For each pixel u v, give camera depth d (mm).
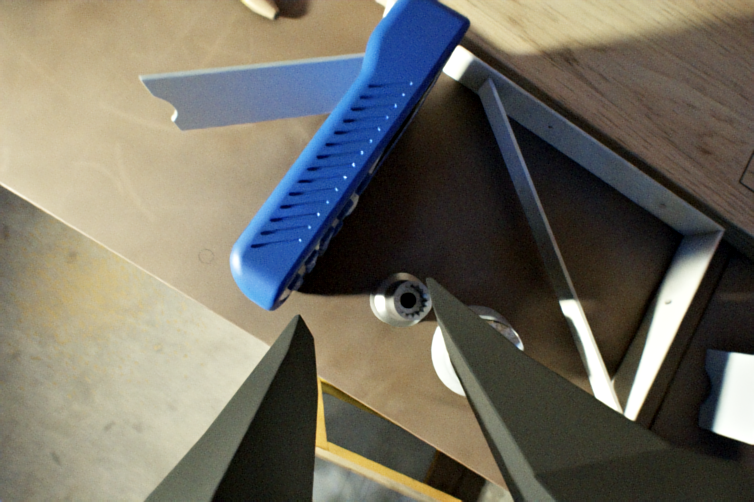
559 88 239
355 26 246
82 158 218
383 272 234
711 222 238
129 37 227
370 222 236
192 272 220
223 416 76
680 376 254
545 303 246
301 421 89
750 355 262
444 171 245
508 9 240
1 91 215
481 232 245
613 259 255
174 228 221
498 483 232
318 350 225
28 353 1009
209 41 233
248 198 228
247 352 1079
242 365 1074
